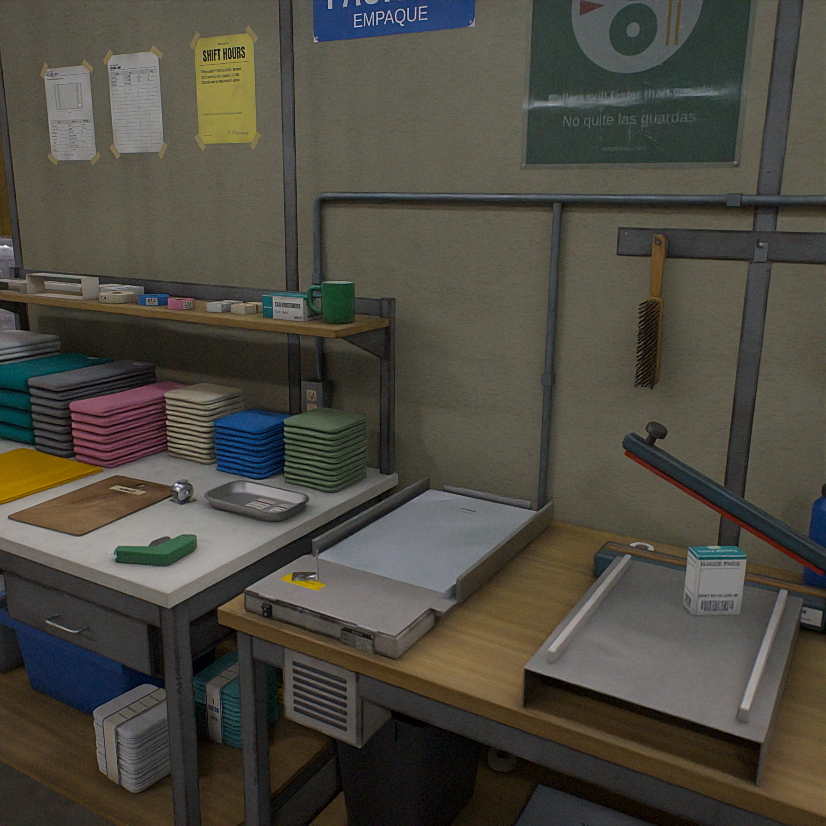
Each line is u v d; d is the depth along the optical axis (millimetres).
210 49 2292
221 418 2201
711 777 1121
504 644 1442
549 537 1902
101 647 1723
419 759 1666
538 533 1908
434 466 2201
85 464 2214
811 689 1322
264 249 2342
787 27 1582
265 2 2170
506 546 1729
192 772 1686
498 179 1943
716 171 1700
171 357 2622
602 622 1383
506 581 1680
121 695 2061
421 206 2061
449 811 1861
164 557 1631
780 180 1641
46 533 1789
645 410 1878
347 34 2065
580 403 1954
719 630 1363
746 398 1759
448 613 1538
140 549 1649
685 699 1173
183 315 2126
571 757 1261
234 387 2511
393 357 2129
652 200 1753
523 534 1807
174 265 2533
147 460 2289
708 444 1822
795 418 1720
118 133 2536
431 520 1901
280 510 1923
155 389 2401
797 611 1431
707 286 1755
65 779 1999
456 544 1771
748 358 1740
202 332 2531
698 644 1319
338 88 2112
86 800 1931
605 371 1907
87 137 2608
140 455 2302
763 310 1706
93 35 2505
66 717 2235
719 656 1285
